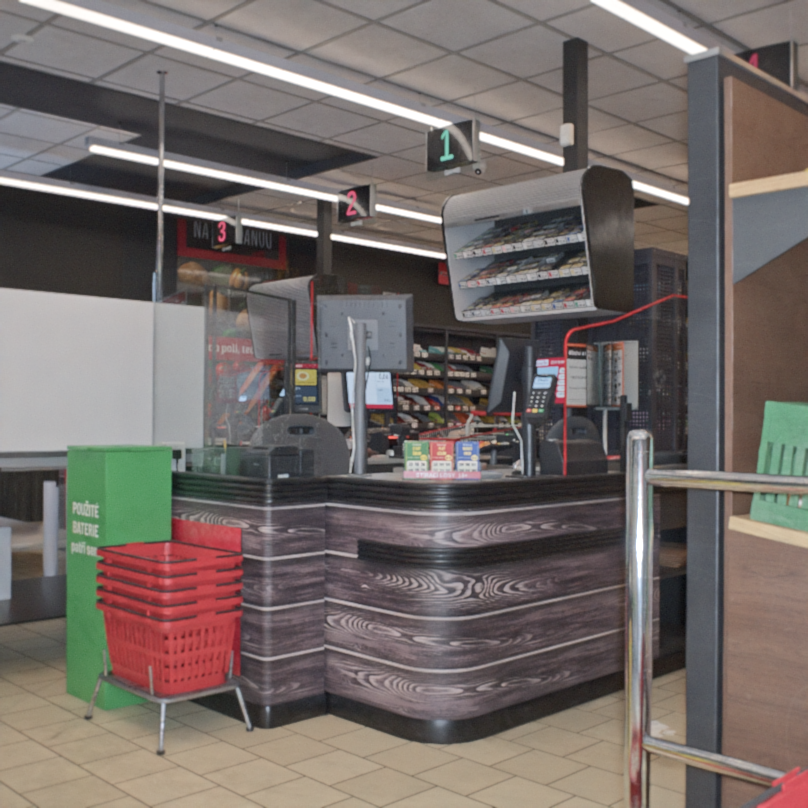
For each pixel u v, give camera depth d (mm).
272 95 6123
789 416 1597
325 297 3529
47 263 9364
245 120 6649
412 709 3098
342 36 5154
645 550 1523
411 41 5221
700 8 4751
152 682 3021
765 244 1618
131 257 10346
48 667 3946
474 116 5953
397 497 3127
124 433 4009
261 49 5345
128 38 5185
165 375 4144
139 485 3475
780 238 1600
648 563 1524
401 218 9955
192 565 3038
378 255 12045
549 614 3381
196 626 3066
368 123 6707
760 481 1388
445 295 12891
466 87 5953
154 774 2781
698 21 4906
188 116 6815
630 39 5161
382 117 6569
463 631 3088
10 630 4611
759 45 5215
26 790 2644
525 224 5236
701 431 1687
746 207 1643
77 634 3527
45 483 5250
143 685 3125
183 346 4206
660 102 6198
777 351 1781
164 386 4141
